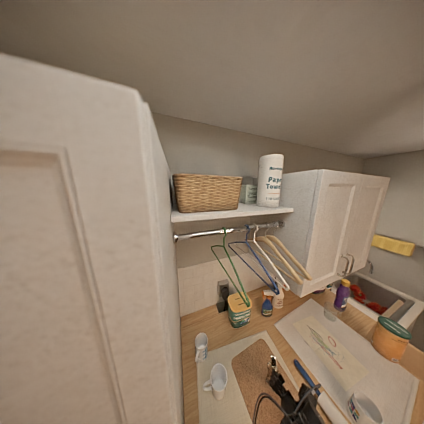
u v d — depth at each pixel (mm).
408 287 1209
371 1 241
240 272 1015
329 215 562
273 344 726
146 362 149
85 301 120
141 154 108
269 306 869
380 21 270
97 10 257
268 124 701
